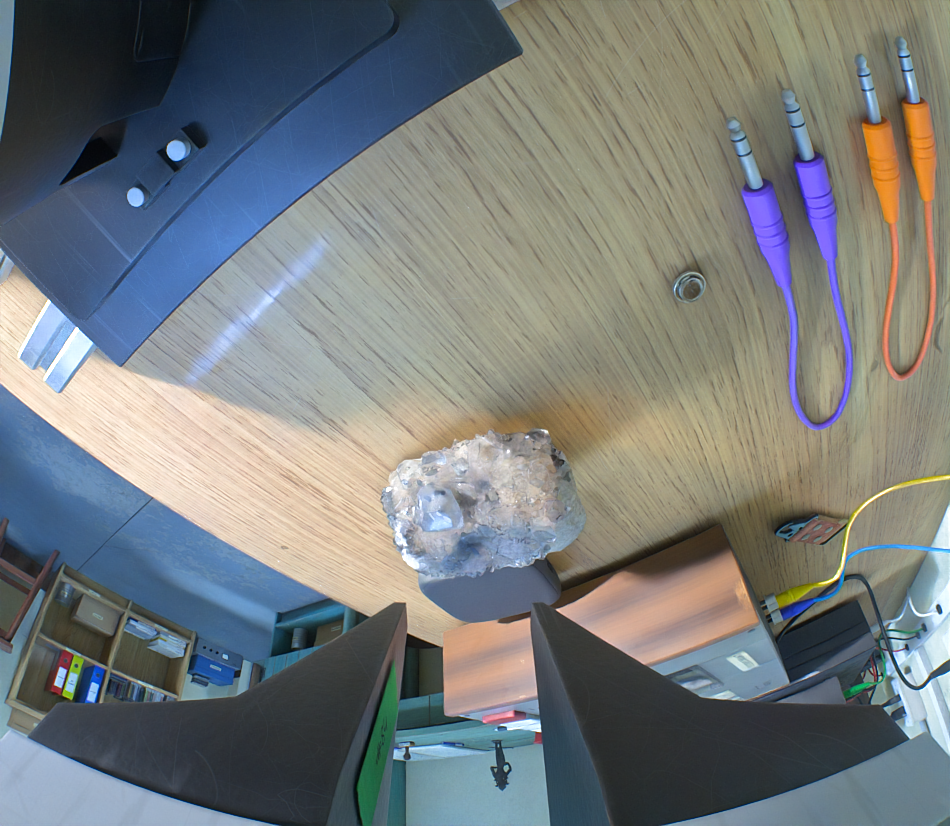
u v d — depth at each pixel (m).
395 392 0.227
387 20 0.084
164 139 0.097
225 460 0.256
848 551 0.397
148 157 0.099
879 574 0.469
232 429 0.239
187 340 0.200
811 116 0.136
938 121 0.124
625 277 0.189
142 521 1.700
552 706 0.062
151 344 0.199
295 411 0.233
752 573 0.395
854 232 0.169
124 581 2.106
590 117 0.145
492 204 0.168
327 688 0.054
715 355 0.218
